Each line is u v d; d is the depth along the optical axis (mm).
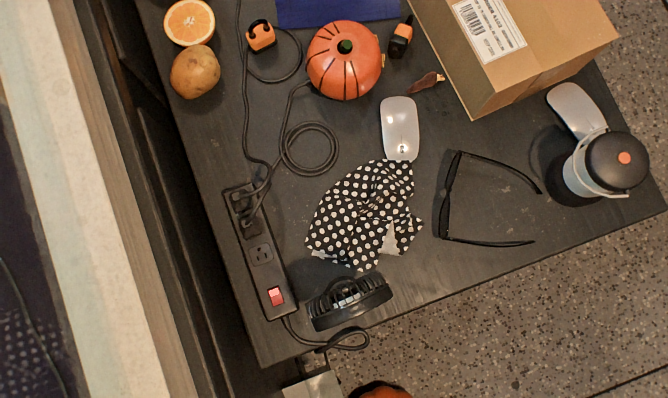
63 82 533
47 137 522
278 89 849
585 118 818
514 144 833
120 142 610
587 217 812
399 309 787
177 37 821
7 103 586
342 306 576
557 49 723
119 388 480
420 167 826
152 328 499
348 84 759
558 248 803
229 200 783
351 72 751
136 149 610
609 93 848
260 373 868
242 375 737
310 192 819
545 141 834
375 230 782
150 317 505
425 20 842
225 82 852
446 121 840
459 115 841
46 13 546
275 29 868
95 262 500
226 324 756
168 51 861
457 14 732
